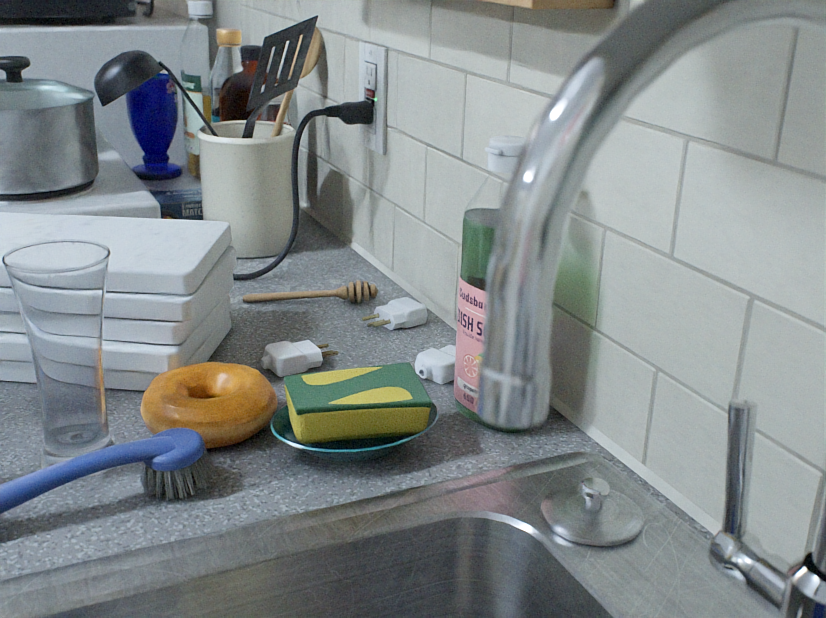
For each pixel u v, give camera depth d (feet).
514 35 2.609
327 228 4.135
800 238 1.798
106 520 2.089
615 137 2.265
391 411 2.300
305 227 4.141
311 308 3.272
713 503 2.118
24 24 4.906
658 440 2.266
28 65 3.520
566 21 2.383
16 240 2.773
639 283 2.255
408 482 2.266
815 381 1.810
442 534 2.145
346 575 2.066
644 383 2.287
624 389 2.363
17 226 2.897
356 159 3.771
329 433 2.278
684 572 1.963
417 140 3.258
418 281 3.388
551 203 1.026
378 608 2.127
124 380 2.648
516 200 1.034
